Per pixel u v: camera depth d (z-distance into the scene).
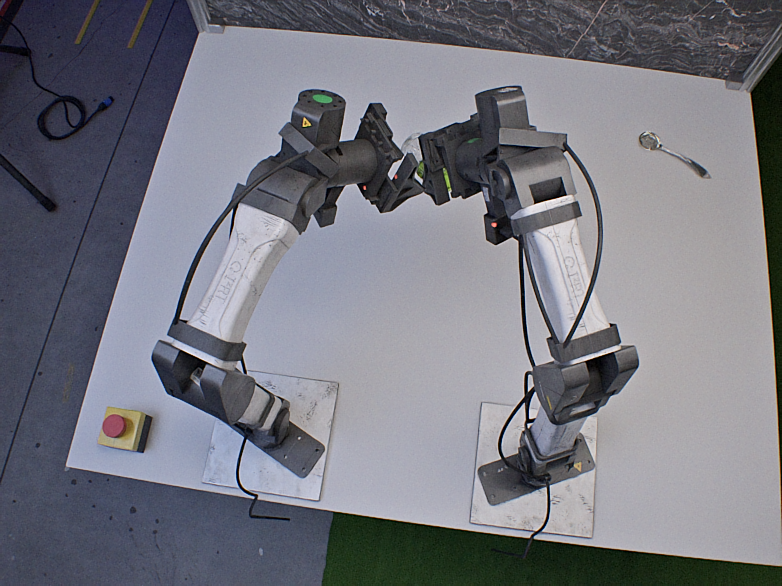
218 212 1.274
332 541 1.723
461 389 1.143
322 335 1.181
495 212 0.826
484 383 1.146
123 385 1.153
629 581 1.672
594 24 1.292
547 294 0.702
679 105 1.352
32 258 2.038
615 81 1.376
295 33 1.434
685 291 1.202
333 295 1.209
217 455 1.096
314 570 1.700
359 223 1.261
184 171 1.309
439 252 1.236
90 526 1.744
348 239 1.249
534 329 1.180
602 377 0.721
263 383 1.140
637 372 1.148
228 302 0.681
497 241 0.847
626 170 1.296
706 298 1.196
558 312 0.682
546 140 0.707
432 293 1.207
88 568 1.704
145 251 1.247
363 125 0.810
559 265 0.676
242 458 1.094
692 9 1.210
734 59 1.314
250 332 1.185
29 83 2.294
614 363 0.677
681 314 1.186
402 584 1.682
